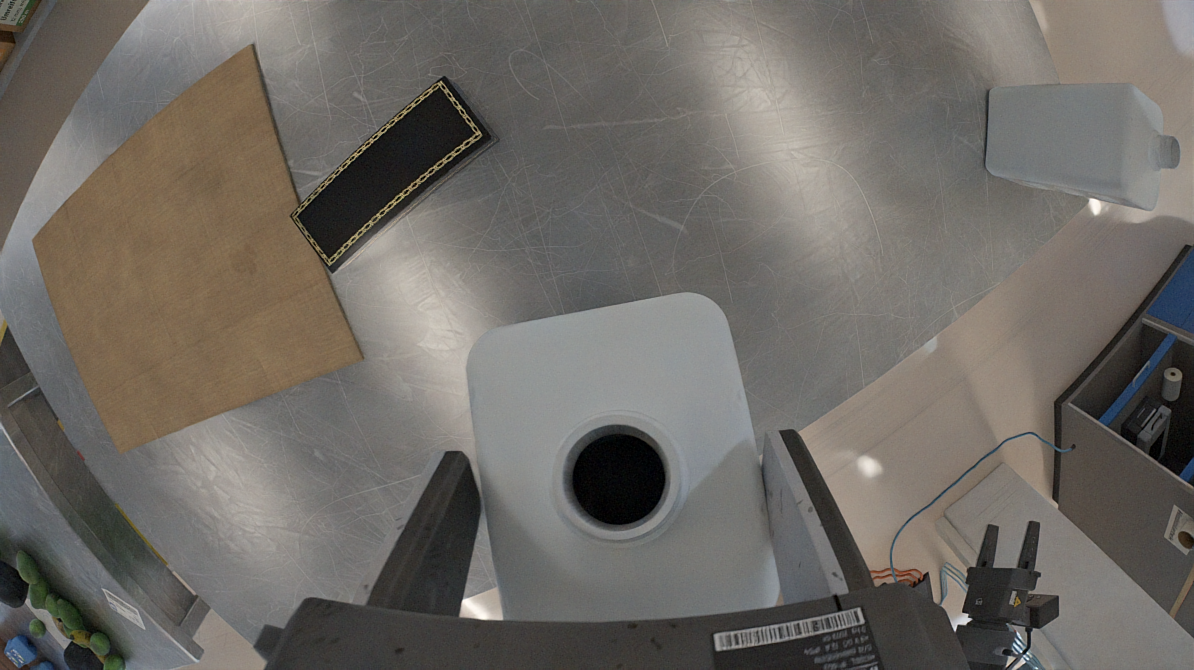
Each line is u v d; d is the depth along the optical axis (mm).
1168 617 604
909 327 431
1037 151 307
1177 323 1129
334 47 336
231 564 494
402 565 87
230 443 440
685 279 408
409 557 90
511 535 118
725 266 406
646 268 404
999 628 392
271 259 382
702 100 365
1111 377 1388
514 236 392
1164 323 1191
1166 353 1120
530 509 117
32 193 335
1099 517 1278
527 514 117
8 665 740
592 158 377
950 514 1567
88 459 445
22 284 366
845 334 429
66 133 322
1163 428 1062
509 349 135
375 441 442
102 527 648
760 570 111
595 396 123
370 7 328
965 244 407
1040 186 338
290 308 396
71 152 330
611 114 367
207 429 434
